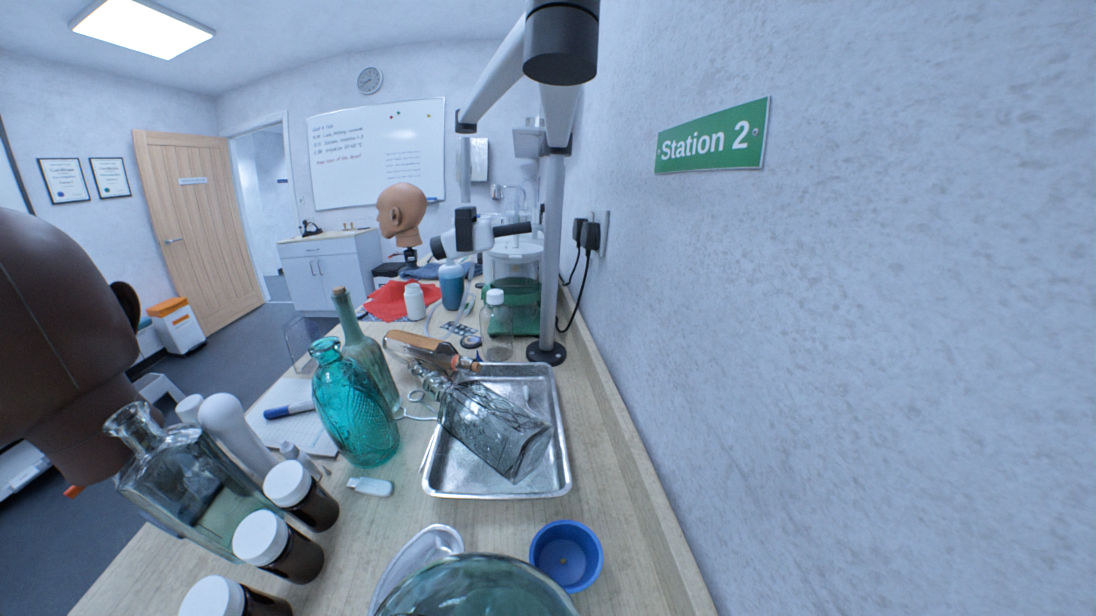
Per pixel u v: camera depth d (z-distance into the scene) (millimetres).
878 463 55
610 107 367
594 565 158
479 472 260
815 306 97
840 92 63
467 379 409
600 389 361
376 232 2042
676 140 206
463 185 327
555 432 308
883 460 53
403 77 1537
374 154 1776
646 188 280
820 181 86
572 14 77
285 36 878
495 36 1463
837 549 58
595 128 456
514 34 112
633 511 222
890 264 59
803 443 94
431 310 643
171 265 1034
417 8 1022
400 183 783
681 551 146
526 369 419
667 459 227
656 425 257
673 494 207
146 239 839
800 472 92
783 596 72
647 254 288
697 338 199
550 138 269
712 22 124
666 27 180
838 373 82
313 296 1848
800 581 68
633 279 328
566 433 324
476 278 896
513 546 187
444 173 1947
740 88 122
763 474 116
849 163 70
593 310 512
